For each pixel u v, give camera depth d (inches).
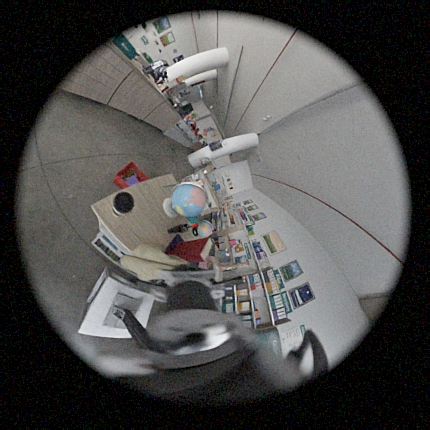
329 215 28.13
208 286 2.68
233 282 3.46
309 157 35.43
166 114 40.27
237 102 71.73
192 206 13.32
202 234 22.26
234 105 86.01
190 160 141.10
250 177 246.80
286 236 80.59
